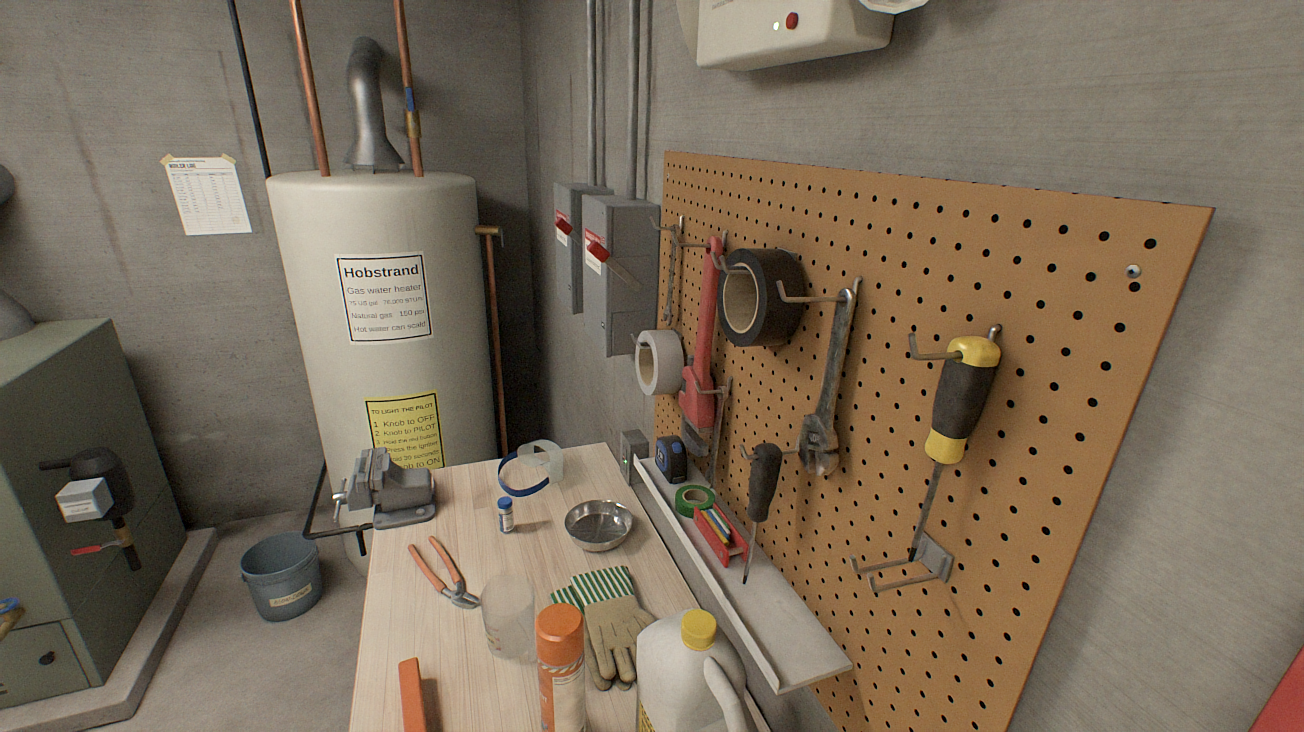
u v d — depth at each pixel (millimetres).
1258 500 307
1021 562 420
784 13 533
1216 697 334
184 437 2408
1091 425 364
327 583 2270
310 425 2571
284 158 2174
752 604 698
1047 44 385
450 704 878
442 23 2193
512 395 2863
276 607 2058
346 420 1968
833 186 572
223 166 2117
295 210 1710
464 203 1929
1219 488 322
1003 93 417
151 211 2092
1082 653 406
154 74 1959
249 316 2328
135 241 2108
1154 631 361
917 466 506
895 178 495
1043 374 390
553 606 766
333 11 2065
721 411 832
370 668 932
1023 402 405
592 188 1331
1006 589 434
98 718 1698
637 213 1058
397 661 946
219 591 2214
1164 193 332
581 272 1368
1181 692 350
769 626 668
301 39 1655
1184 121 320
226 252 2220
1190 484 335
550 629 731
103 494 1589
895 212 499
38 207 1979
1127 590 373
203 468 2479
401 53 1754
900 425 520
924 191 467
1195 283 323
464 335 2040
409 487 1282
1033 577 412
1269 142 288
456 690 900
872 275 534
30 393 1577
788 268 623
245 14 1984
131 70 1935
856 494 589
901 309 504
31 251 2016
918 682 533
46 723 1649
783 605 698
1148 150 337
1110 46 350
